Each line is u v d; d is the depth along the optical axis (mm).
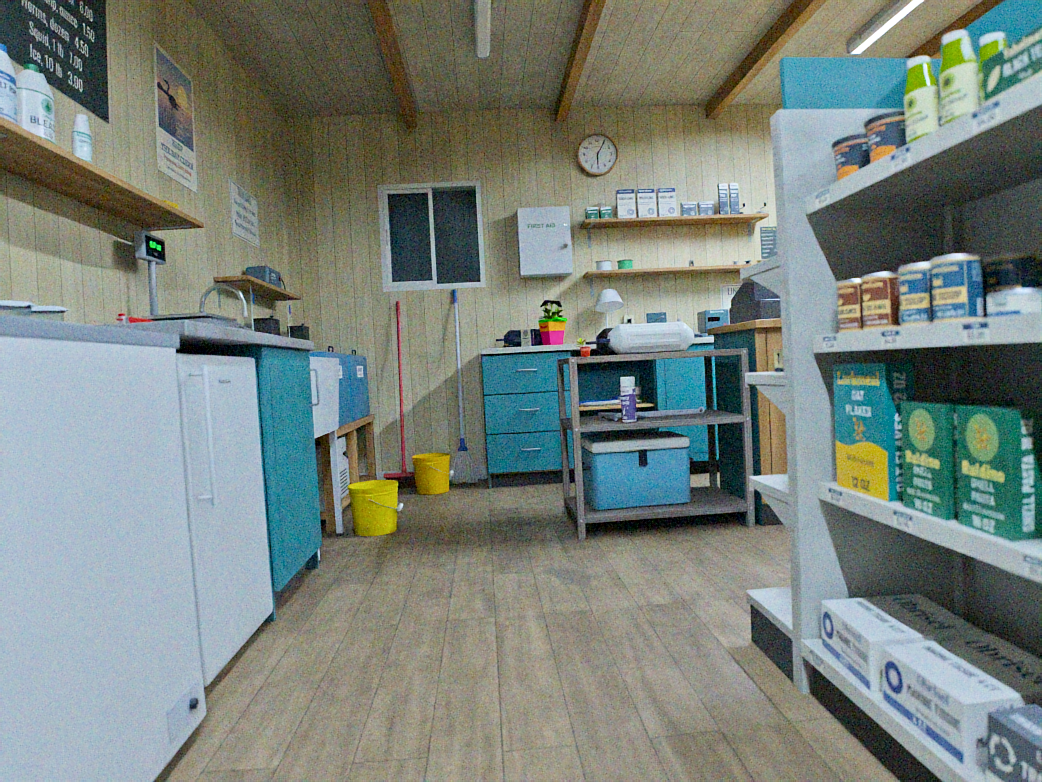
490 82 4301
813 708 1432
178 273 2921
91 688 1041
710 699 1505
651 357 2976
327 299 4726
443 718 1489
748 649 1754
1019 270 1047
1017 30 1218
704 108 4863
